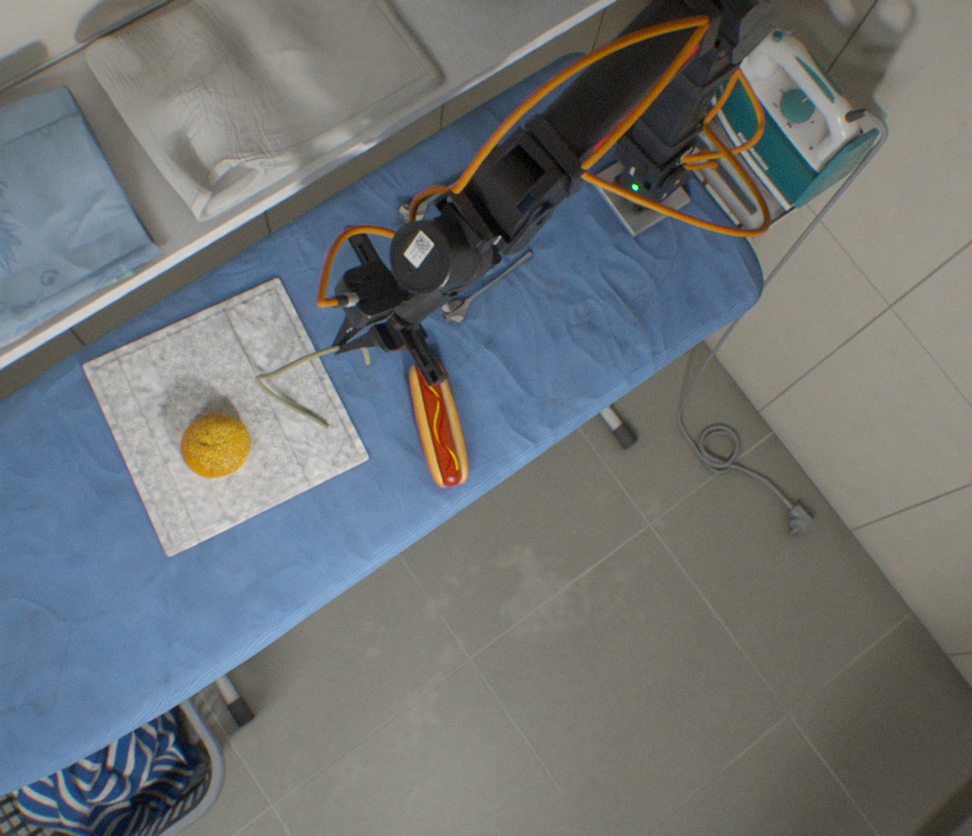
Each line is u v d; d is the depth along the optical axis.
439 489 1.192
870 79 1.395
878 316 1.673
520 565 2.085
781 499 2.167
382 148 1.519
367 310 0.907
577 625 2.064
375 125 0.969
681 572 2.110
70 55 0.964
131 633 1.123
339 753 1.964
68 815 1.739
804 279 1.789
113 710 1.101
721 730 2.037
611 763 2.003
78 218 0.900
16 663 1.105
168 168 0.905
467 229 0.895
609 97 0.880
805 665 2.084
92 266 0.898
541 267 1.274
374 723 1.983
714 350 1.838
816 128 1.282
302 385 1.206
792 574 2.129
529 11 1.015
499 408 1.223
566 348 1.250
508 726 2.004
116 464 1.168
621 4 1.616
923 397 1.691
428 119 1.533
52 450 1.166
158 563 1.145
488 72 1.004
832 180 1.299
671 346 1.261
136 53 0.930
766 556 2.134
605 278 1.278
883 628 2.117
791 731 2.048
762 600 2.110
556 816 1.969
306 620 2.021
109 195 0.906
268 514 1.169
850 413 1.905
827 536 2.156
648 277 1.283
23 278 0.889
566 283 1.272
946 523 1.841
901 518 1.961
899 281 1.578
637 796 1.992
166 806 1.891
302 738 1.965
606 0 1.033
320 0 0.992
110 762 1.791
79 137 0.901
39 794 1.717
